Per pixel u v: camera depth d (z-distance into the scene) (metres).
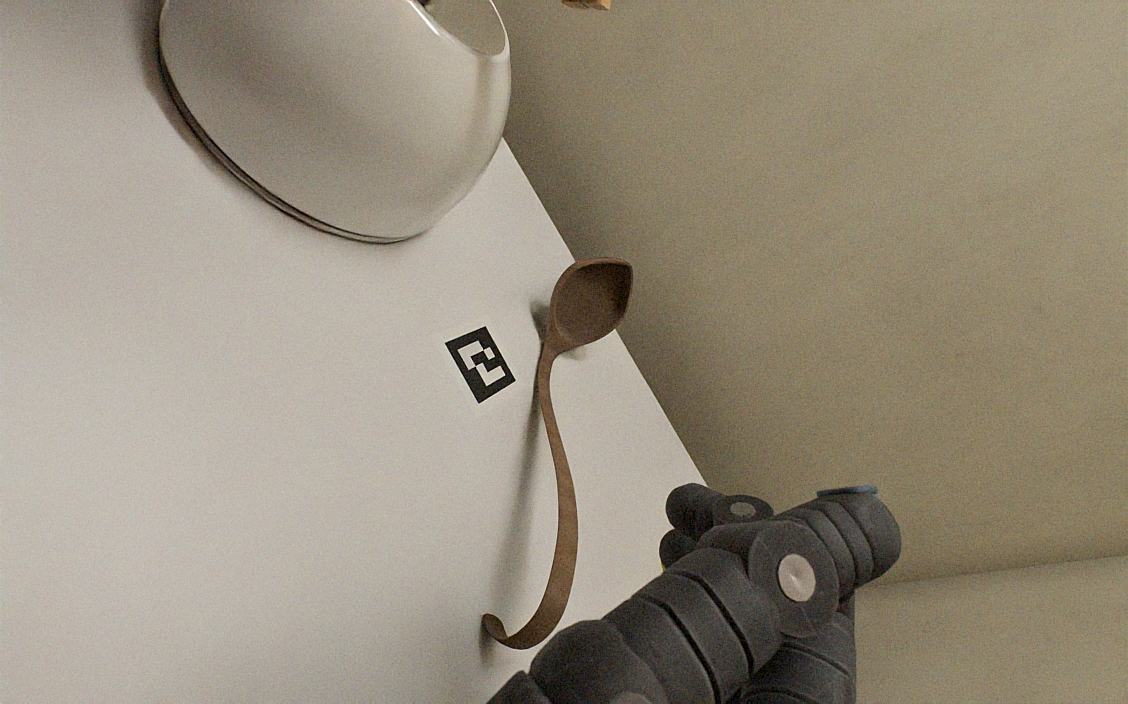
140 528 0.192
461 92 0.277
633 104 0.582
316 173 0.274
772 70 0.511
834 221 0.528
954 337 0.512
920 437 0.556
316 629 0.223
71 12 0.252
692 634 0.099
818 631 0.107
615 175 0.617
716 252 0.592
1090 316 0.460
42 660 0.161
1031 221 0.458
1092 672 0.431
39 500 0.175
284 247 0.290
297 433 0.252
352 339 0.299
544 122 0.637
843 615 0.128
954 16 0.438
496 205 0.485
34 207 0.208
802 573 0.110
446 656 0.263
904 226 0.502
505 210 0.494
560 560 0.276
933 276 0.504
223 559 0.208
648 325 0.660
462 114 0.285
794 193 0.536
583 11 0.574
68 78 0.239
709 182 0.571
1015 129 0.443
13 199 0.204
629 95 0.581
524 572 0.326
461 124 0.288
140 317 0.221
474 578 0.295
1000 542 0.553
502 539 0.323
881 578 0.626
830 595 0.110
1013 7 0.421
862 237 0.521
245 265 0.267
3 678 0.154
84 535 0.180
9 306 0.190
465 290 0.397
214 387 0.232
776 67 0.508
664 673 0.094
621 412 0.504
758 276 0.579
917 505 0.580
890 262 0.517
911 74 0.463
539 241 0.520
